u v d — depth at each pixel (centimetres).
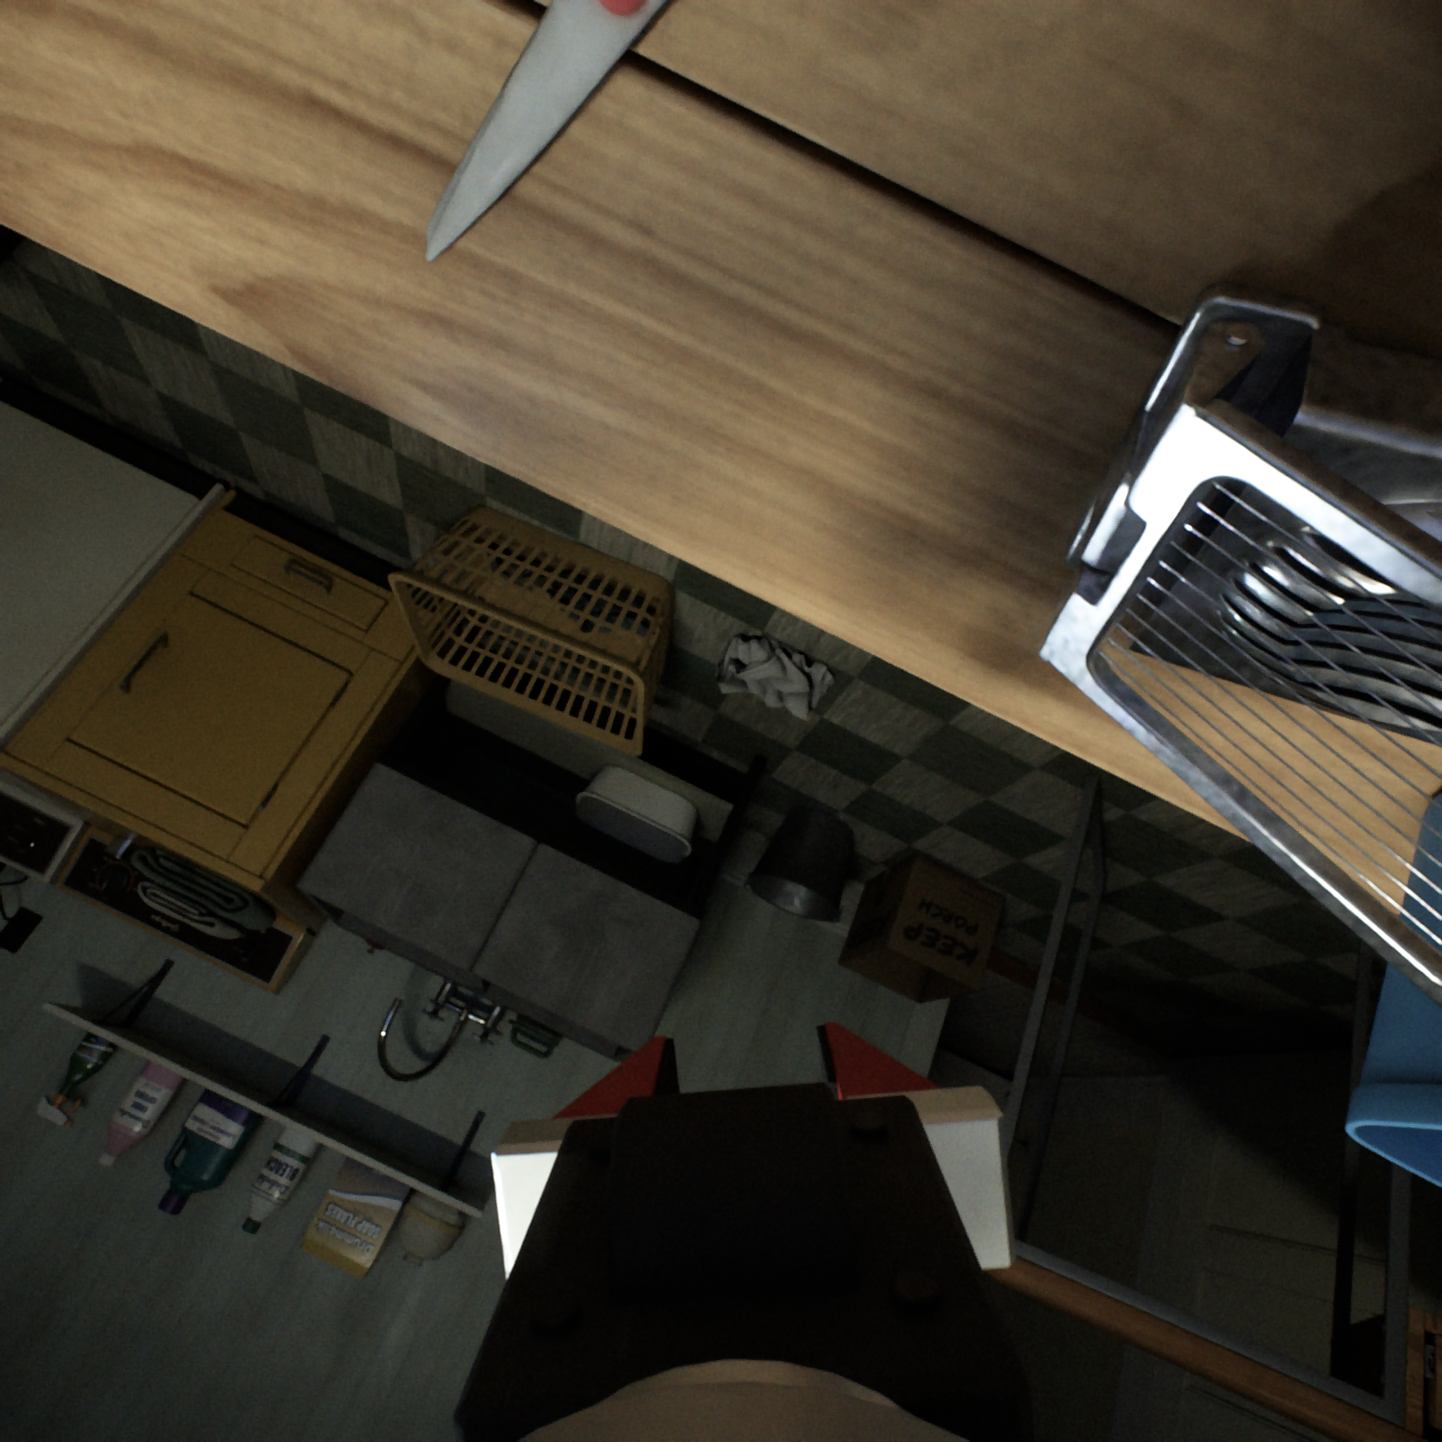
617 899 223.3
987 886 261.1
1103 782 190.8
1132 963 265.6
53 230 29.3
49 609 212.5
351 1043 253.4
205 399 208.0
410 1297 233.6
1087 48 14.2
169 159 24.4
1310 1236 238.5
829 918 265.6
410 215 22.7
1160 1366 262.8
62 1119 222.4
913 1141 13.9
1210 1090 293.6
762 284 20.2
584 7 16.0
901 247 18.2
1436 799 24.6
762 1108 12.2
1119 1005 299.5
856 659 189.8
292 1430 218.8
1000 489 22.4
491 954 212.2
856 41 15.4
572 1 16.0
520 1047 254.4
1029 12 14.1
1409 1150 22.8
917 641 29.1
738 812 240.0
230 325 29.8
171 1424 214.7
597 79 17.0
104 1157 220.2
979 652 28.3
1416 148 13.7
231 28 20.2
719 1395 7.3
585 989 213.6
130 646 213.1
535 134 18.5
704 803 243.8
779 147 17.6
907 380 20.8
